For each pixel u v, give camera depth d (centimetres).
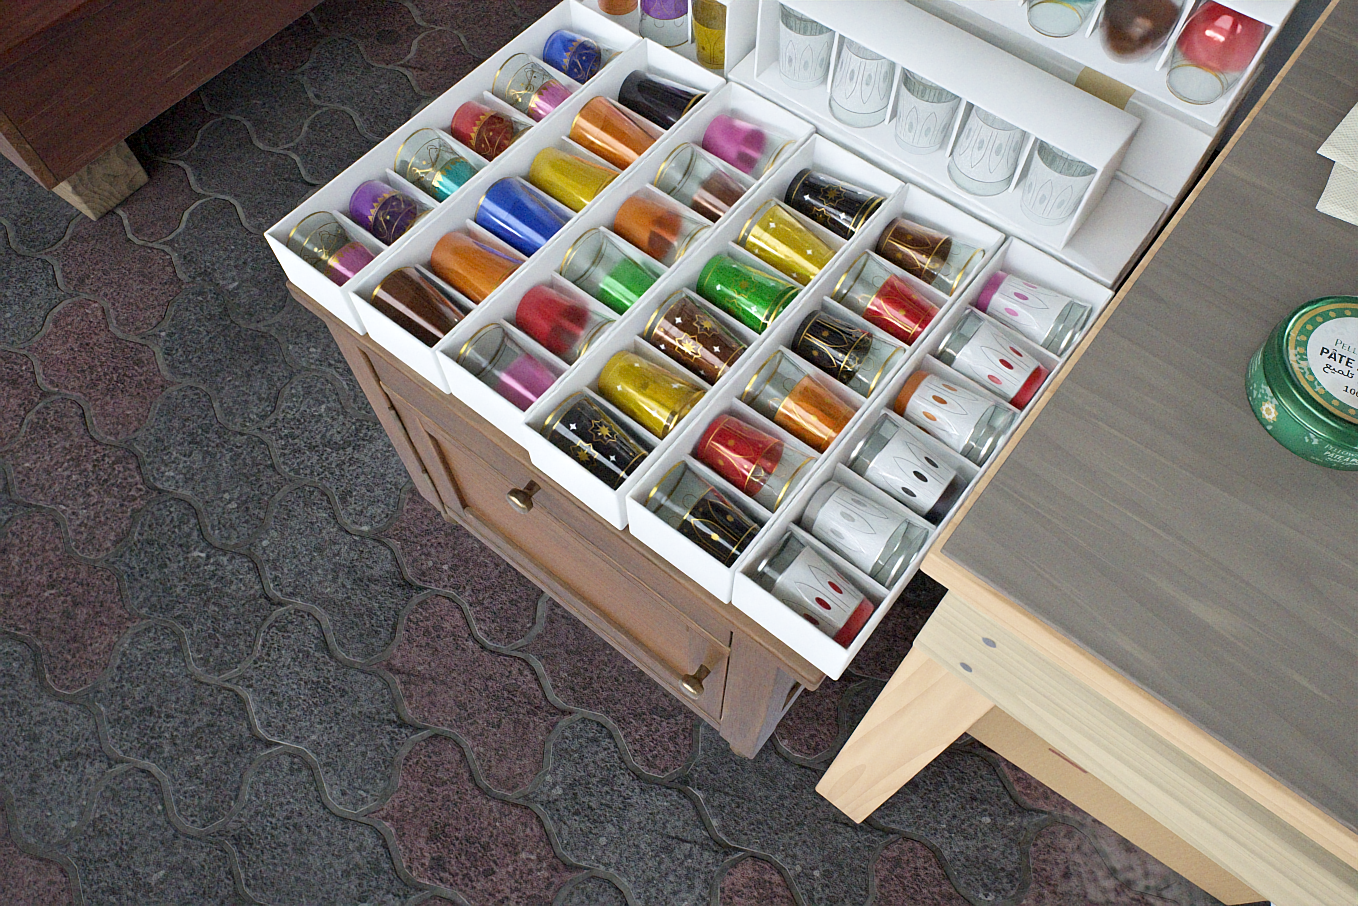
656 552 67.4
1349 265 52.4
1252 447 47.3
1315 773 40.3
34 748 105.6
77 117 124.6
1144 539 45.1
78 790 103.6
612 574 81.7
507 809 102.5
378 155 77.9
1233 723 41.2
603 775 104.0
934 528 64.6
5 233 138.9
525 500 75.3
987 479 47.0
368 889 99.0
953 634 49.7
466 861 100.2
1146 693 42.2
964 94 68.1
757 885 99.0
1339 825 39.7
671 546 64.2
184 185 142.8
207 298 133.4
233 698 108.0
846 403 70.8
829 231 76.3
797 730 106.1
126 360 128.9
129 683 108.9
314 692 108.3
